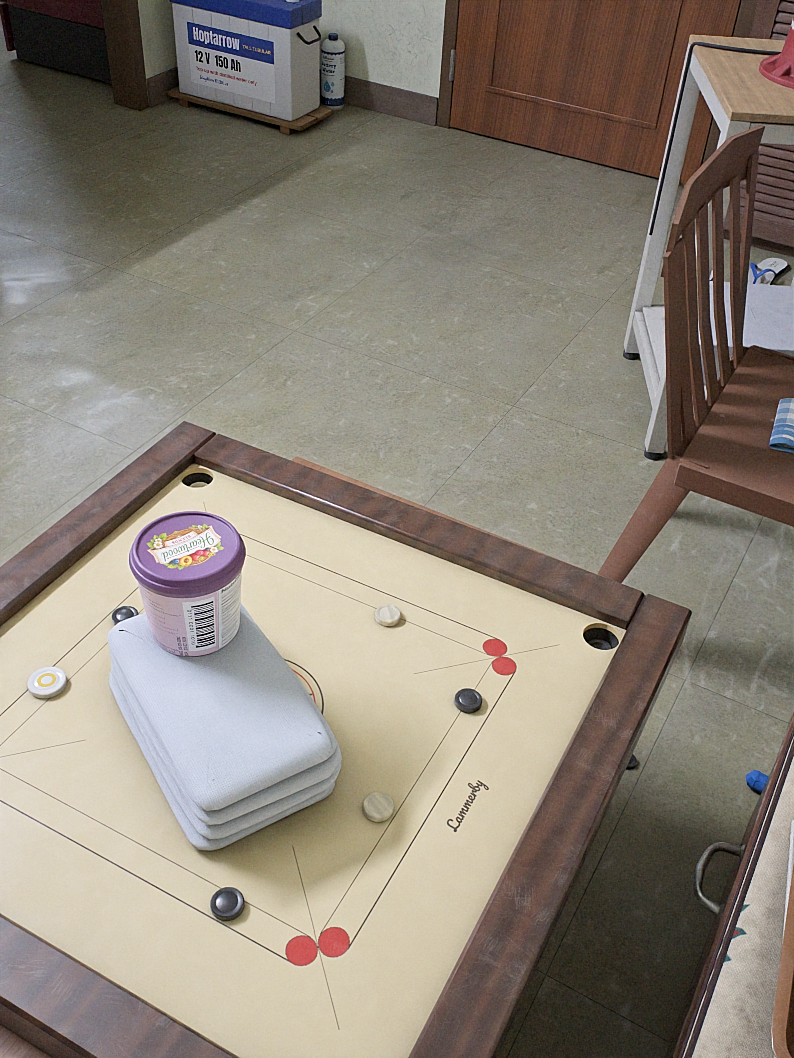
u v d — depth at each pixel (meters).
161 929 0.953
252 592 1.288
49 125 3.636
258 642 1.107
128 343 2.583
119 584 1.287
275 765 0.991
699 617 1.951
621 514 2.170
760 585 2.026
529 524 2.131
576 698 1.184
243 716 1.028
